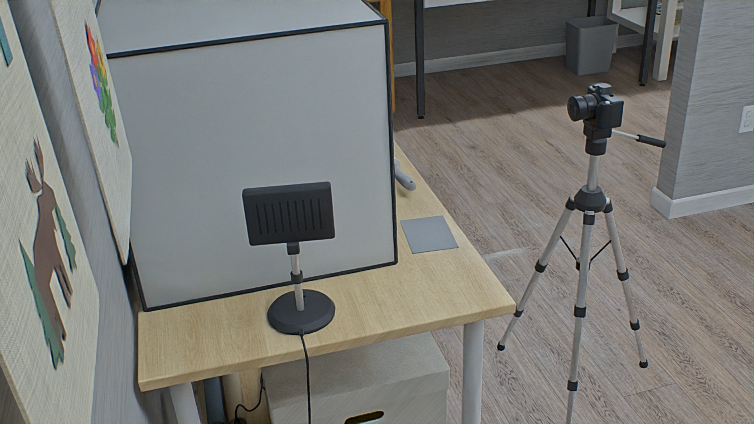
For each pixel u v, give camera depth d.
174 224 1.339
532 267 2.787
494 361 2.339
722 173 3.021
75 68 0.702
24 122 0.568
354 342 1.321
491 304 1.380
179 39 1.229
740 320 2.450
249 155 1.315
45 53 0.994
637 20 4.630
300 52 1.252
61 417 0.508
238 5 1.416
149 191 1.296
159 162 1.276
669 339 2.387
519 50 4.863
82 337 0.624
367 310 1.382
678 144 2.910
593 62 4.572
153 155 1.267
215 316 1.387
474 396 1.526
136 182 1.282
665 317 2.486
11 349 0.438
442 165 3.581
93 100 0.761
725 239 2.889
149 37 1.250
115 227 0.772
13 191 0.501
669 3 4.230
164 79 1.212
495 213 3.154
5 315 0.436
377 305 1.394
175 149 1.273
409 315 1.363
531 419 2.115
